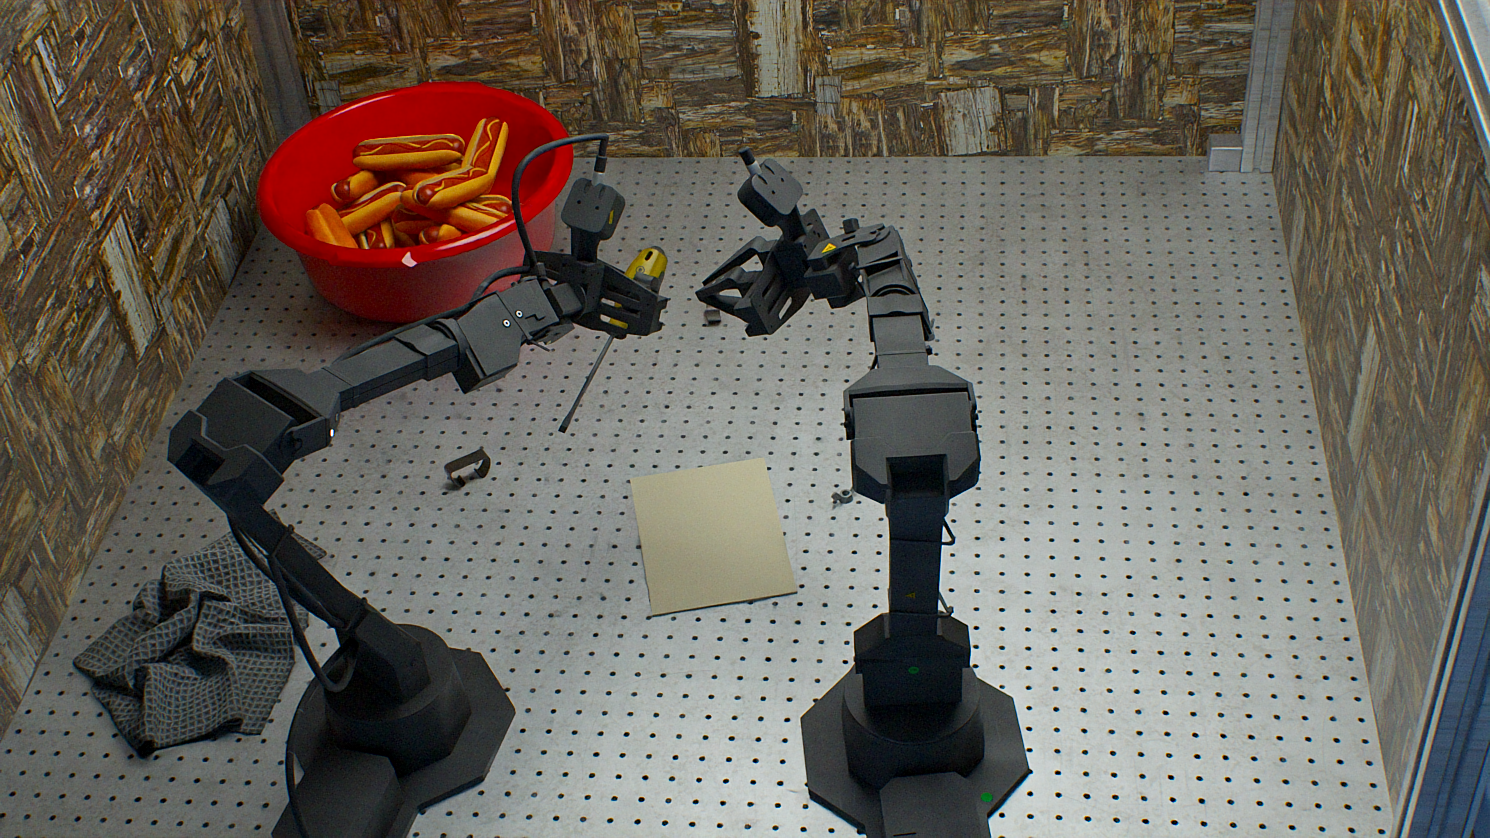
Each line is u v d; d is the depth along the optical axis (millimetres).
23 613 1895
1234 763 1726
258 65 2482
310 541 2035
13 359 1866
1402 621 1647
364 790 1707
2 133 1836
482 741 1799
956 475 1405
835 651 1864
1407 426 1640
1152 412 2095
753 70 2452
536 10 2427
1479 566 1252
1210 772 1721
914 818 1640
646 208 2468
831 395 2157
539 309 1703
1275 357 2150
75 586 2004
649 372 2213
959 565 1940
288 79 2491
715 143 2533
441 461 2121
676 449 2107
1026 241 2352
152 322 2180
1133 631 1857
